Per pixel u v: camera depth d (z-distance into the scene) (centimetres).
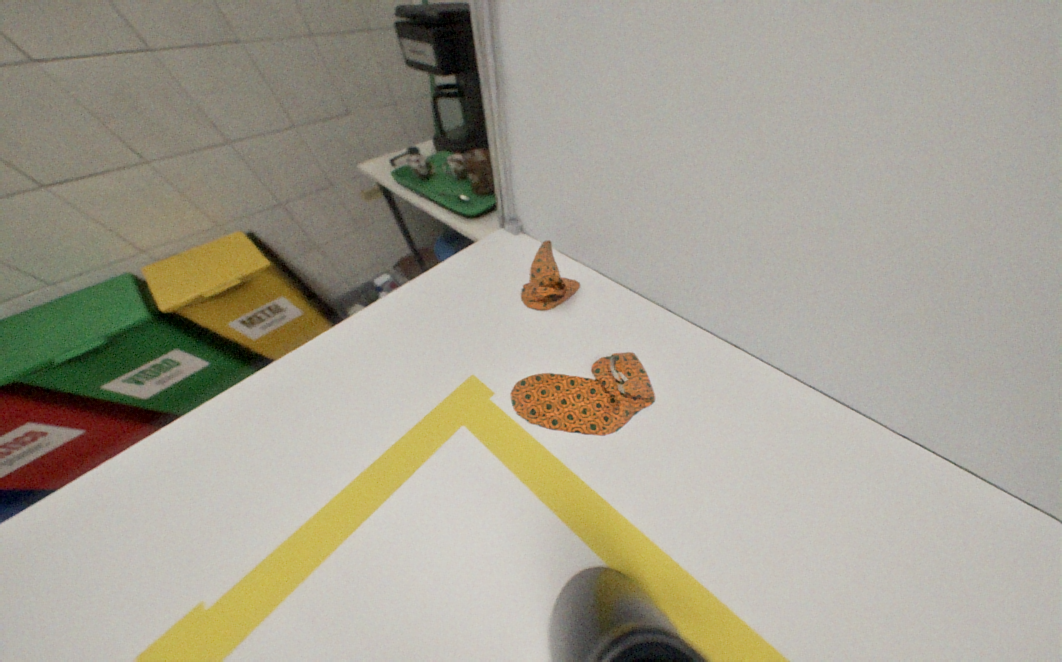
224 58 73.9
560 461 24.7
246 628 18.2
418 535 21.4
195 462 24.1
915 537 21.9
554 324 34.2
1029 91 13.0
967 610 19.5
